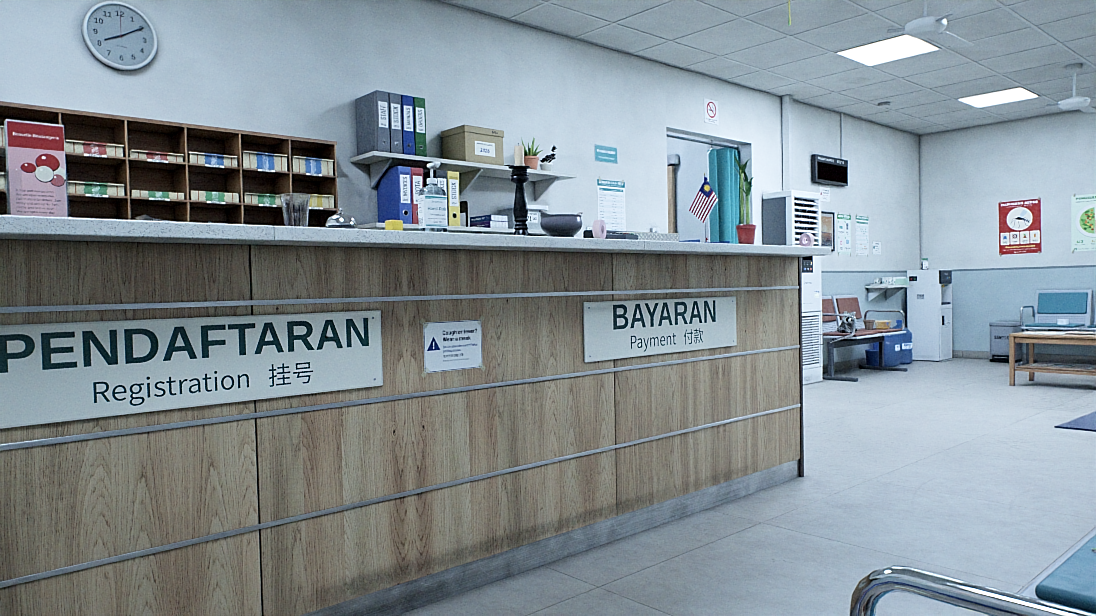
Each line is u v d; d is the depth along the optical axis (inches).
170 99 143.18
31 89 128.66
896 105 302.73
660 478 115.77
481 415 93.08
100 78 135.46
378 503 83.80
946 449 163.75
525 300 97.58
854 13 198.09
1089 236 315.54
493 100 193.95
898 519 116.35
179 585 70.19
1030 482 135.76
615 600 88.60
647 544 107.63
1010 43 226.30
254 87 153.61
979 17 203.24
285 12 157.72
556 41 208.16
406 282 85.89
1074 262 319.84
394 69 174.86
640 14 194.92
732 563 99.54
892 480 139.26
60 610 63.96
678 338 117.94
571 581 94.65
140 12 138.15
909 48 228.00
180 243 69.98
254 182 153.21
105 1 135.86
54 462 63.57
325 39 163.62
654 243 105.04
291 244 75.43
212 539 71.99
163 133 141.88
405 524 86.10
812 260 275.74
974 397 235.18
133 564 67.62
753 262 131.81
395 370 85.06
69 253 64.14
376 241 76.57
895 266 348.85
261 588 75.60
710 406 123.99
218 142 148.48
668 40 216.02
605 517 107.82
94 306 65.30
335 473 80.38
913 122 335.89
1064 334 249.64
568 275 102.58
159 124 134.53
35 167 63.26
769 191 278.86
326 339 79.30
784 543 106.75
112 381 66.16
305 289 77.98
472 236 84.47
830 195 308.61
